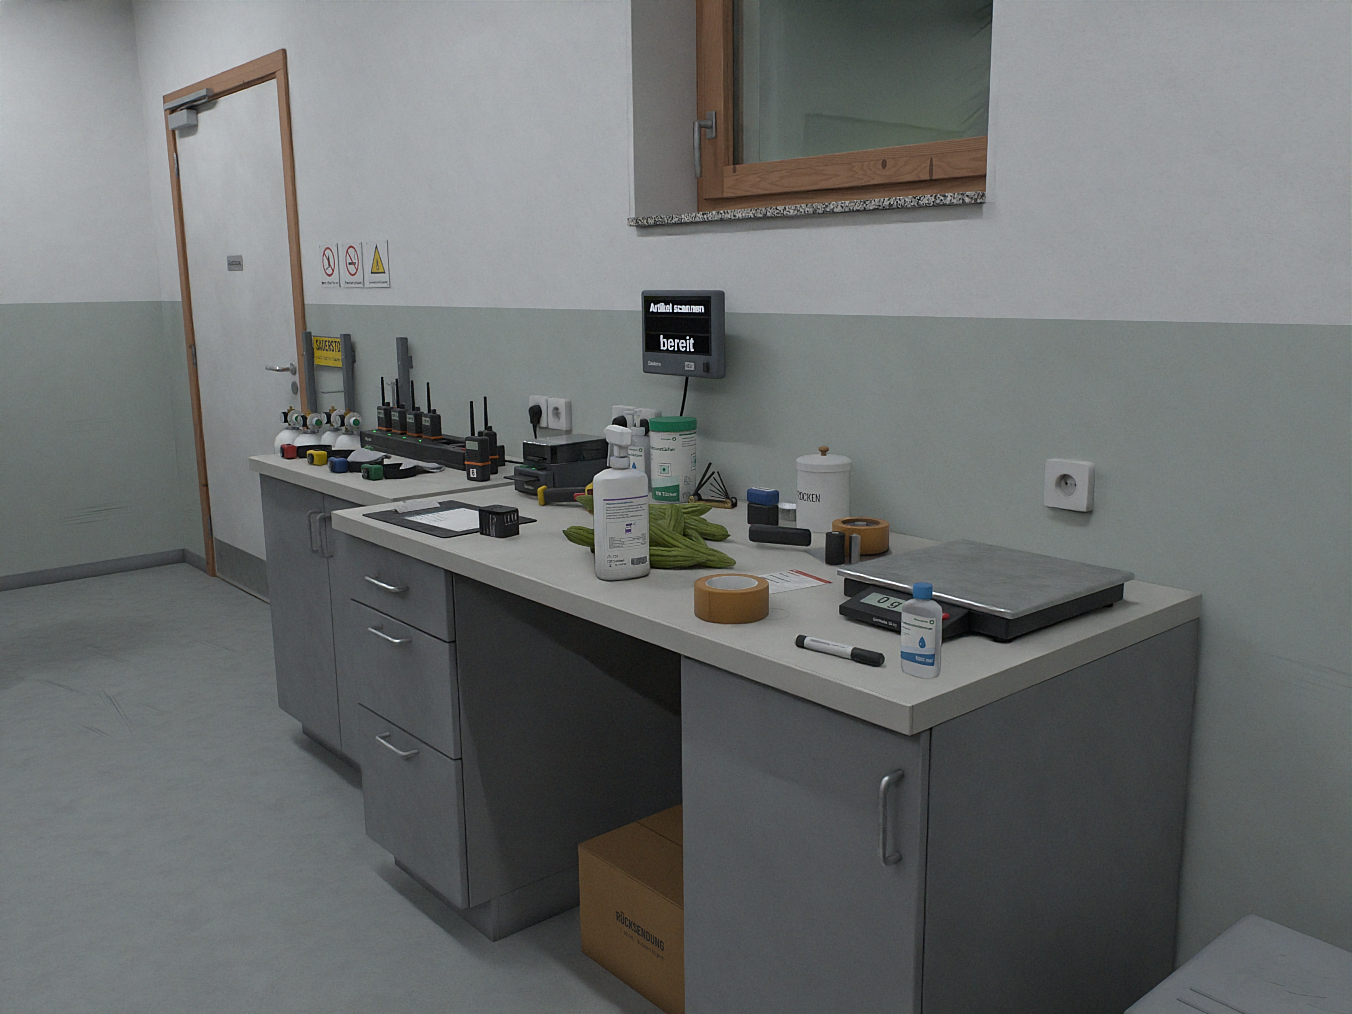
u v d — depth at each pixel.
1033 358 2.017
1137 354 1.872
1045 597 1.615
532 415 3.172
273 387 4.667
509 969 2.352
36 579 5.402
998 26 1.982
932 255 2.149
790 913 1.607
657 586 1.896
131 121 5.402
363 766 2.672
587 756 2.544
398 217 3.685
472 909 2.500
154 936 2.486
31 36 5.094
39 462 5.352
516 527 2.285
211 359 5.173
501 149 3.188
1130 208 1.848
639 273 2.806
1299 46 1.629
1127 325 1.878
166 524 5.760
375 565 2.477
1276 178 1.676
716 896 1.729
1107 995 1.801
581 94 2.885
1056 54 1.909
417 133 3.523
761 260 2.487
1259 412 1.738
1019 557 1.846
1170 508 1.865
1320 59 1.611
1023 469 2.063
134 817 3.043
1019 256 2.011
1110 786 1.710
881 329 2.264
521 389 3.275
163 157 5.295
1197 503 1.830
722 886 1.715
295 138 4.191
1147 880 1.836
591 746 2.547
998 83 1.997
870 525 2.118
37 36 5.109
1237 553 1.792
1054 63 1.913
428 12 3.381
